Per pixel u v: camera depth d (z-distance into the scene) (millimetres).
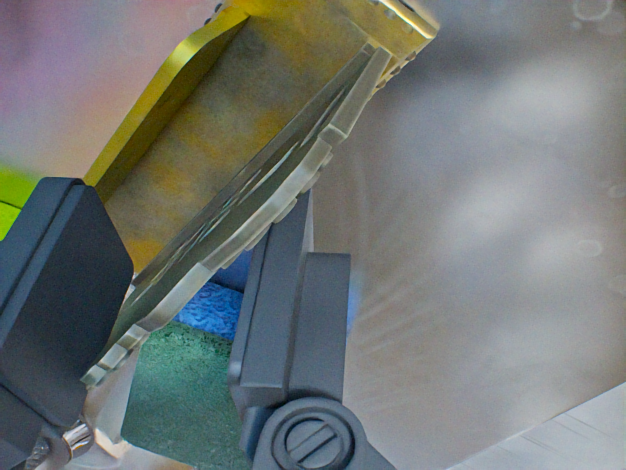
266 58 121
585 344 185
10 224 195
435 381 215
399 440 247
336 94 110
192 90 130
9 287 76
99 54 154
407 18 124
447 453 246
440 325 194
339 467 64
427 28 126
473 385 212
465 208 161
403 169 157
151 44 149
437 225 167
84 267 93
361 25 113
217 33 102
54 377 85
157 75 99
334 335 80
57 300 85
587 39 124
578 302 174
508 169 150
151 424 222
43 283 81
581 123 137
